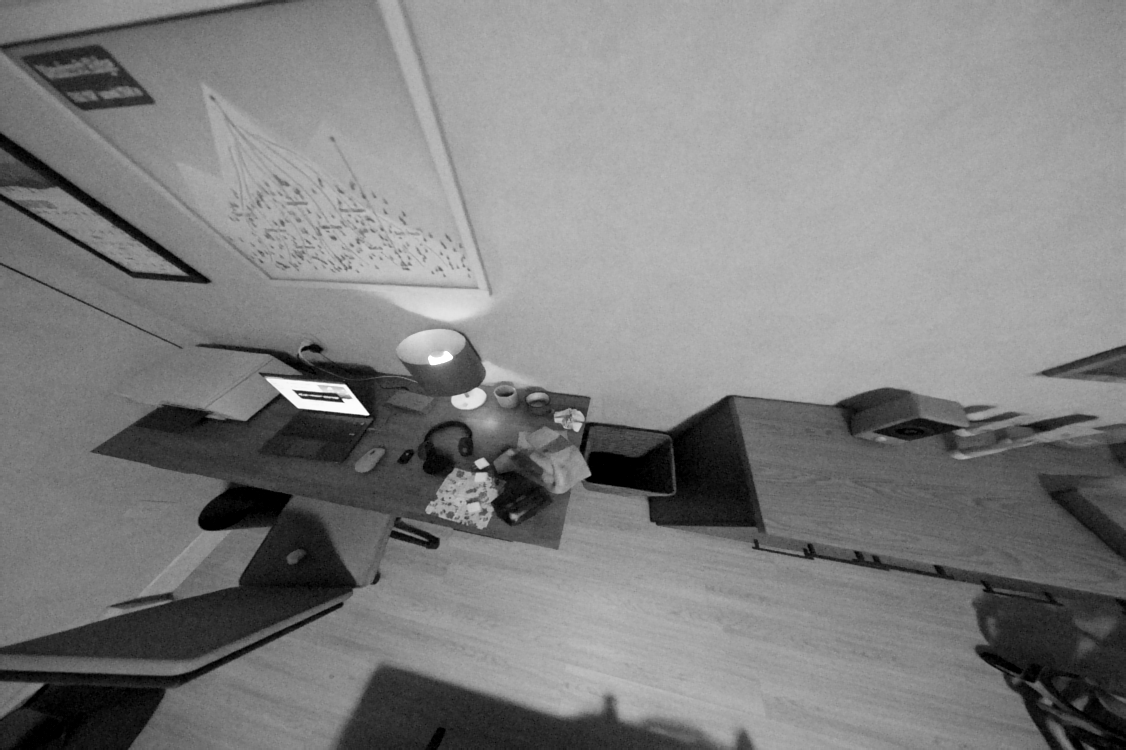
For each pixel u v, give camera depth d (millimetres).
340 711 958
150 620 602
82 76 370
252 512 1198
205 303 886
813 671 972
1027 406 648
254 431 956
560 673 997
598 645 1042
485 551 1275
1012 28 231
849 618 1062
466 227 465
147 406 1042
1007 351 520
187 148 433
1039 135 280
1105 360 482
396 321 788
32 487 853
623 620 1088
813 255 424
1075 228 341
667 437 1141
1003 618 1043
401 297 688
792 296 494
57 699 870
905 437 634
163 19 307
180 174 476
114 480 1004
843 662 984
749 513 644
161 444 936
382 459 858
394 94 331
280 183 459
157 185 497
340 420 955
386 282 633
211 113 383
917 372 611
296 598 733
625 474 1354
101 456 965
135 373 997
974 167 308
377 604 1158
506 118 340
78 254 763
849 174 332
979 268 400
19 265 763
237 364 973
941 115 279
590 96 310
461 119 349
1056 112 265
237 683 1017
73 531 942
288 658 1057
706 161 344
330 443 892
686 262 471
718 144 328
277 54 317
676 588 1149
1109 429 586
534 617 1106
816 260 430
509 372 951
